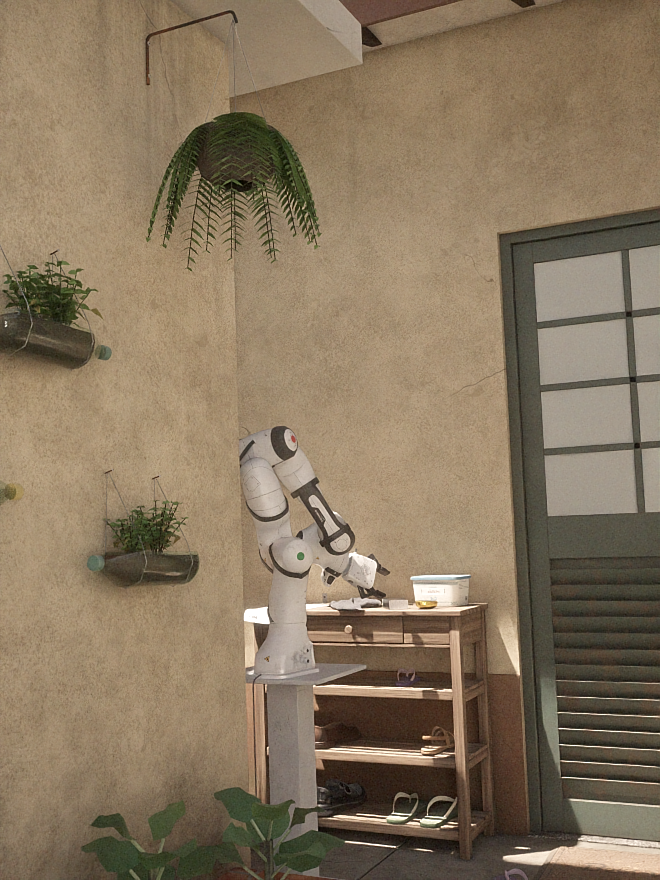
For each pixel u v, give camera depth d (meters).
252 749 3.965
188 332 2.472
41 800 1.901
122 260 2.250
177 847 2.281
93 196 2.173
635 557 3.464
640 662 3.430
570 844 3.381
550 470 3.603
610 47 3.546
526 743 3.546
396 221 3.857
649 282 3.497
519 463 3.621
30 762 1.882
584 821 3.461
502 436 3.623
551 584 3.576
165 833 1.907
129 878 1.937
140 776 2.178
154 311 2.348
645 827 3.375
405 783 3.684
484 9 3.668
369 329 3.877
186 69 2.550
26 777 1.870
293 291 4.031
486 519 3.629
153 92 2.408
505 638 3.571
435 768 3.639
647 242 3.495
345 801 3.584
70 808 1.972
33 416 1.955
